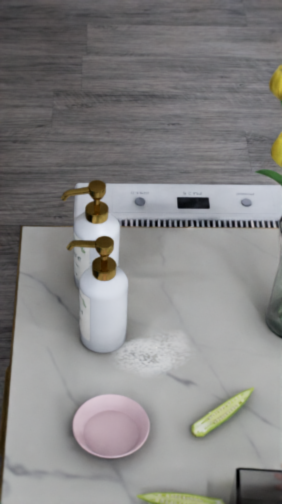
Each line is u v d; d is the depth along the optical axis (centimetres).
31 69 323.4
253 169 293.2
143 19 346.7
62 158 293.1
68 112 308.4
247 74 326.4
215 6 354.5
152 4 353.7
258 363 142.6
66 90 316.3
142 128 304.5
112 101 313.3
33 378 139.1
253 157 297.0
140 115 308.9
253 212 186.9
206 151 298.1
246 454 131.8
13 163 290.6
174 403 137.1
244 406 137.2
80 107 310.4
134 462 130.3
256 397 138.4
